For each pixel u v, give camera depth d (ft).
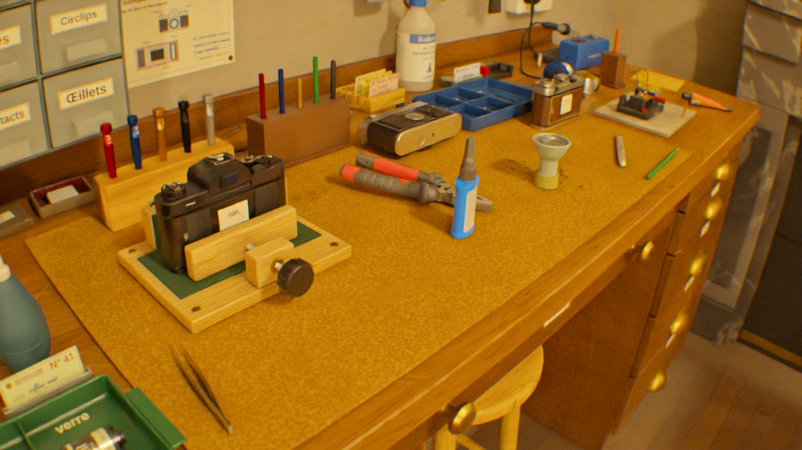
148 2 2.701
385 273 2.051
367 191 2.573
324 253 2.062
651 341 3.925
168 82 2.953
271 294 1.915
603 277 2.589
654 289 3.716
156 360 1.635
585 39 4.568
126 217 2.252
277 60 3.393
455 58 4.404
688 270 4.063
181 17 2.861
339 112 2.876
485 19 4.619
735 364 5.332
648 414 4.846
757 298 5.366
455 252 2.174
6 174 2.408
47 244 2.139
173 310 1.795
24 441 1.312
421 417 1.626
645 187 2.689
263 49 3.297
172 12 2.815
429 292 1.962
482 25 4.618
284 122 2.662
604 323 4.078
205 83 3.113
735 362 5.358
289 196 2.519
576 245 2.230
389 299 1.925
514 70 4.382
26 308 1.468
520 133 3.215
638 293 3.812
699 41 5.618
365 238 2.244
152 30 2.775
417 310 1.879
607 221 2.397
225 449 1.377
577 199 2.560
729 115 3.813
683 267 3.881
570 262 2.153
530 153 2.981
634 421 4.786
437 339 1.761
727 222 5.213
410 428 1.605
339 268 2.070
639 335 3.896
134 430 1.402
